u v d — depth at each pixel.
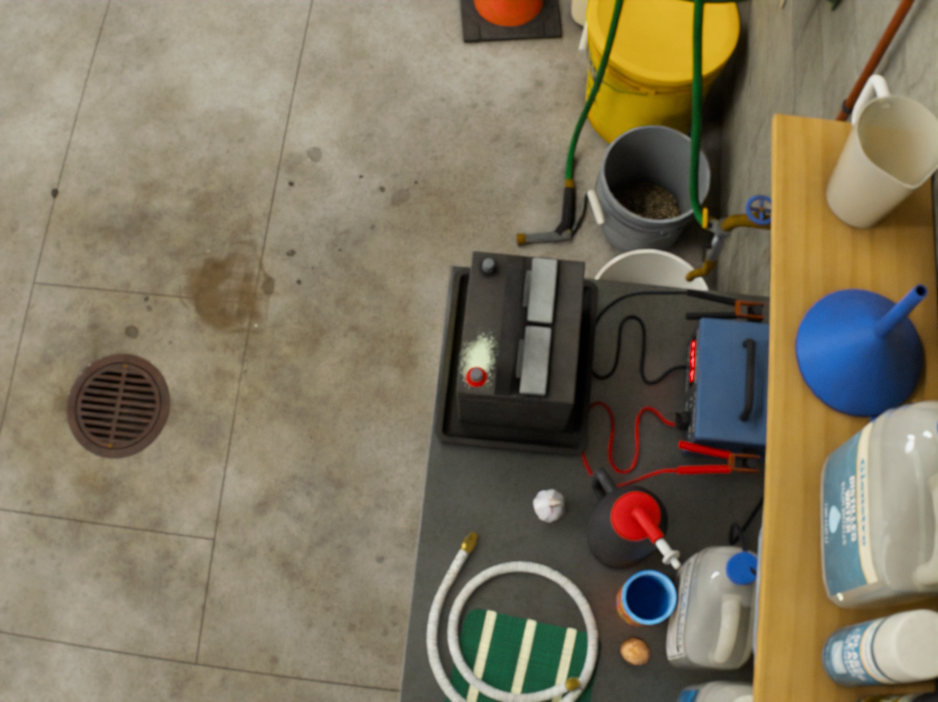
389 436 2.730
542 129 2.991
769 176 2.312
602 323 1.930
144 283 2.858
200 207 2.925
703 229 2.898
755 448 1.753
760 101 2.467
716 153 2.968
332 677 2.548
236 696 2.533
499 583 1.792
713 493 1.836
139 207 2.927
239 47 3.081
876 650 0.978
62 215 2.922
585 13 3.003
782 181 1.319
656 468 1.850
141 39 3.095
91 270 2.871
